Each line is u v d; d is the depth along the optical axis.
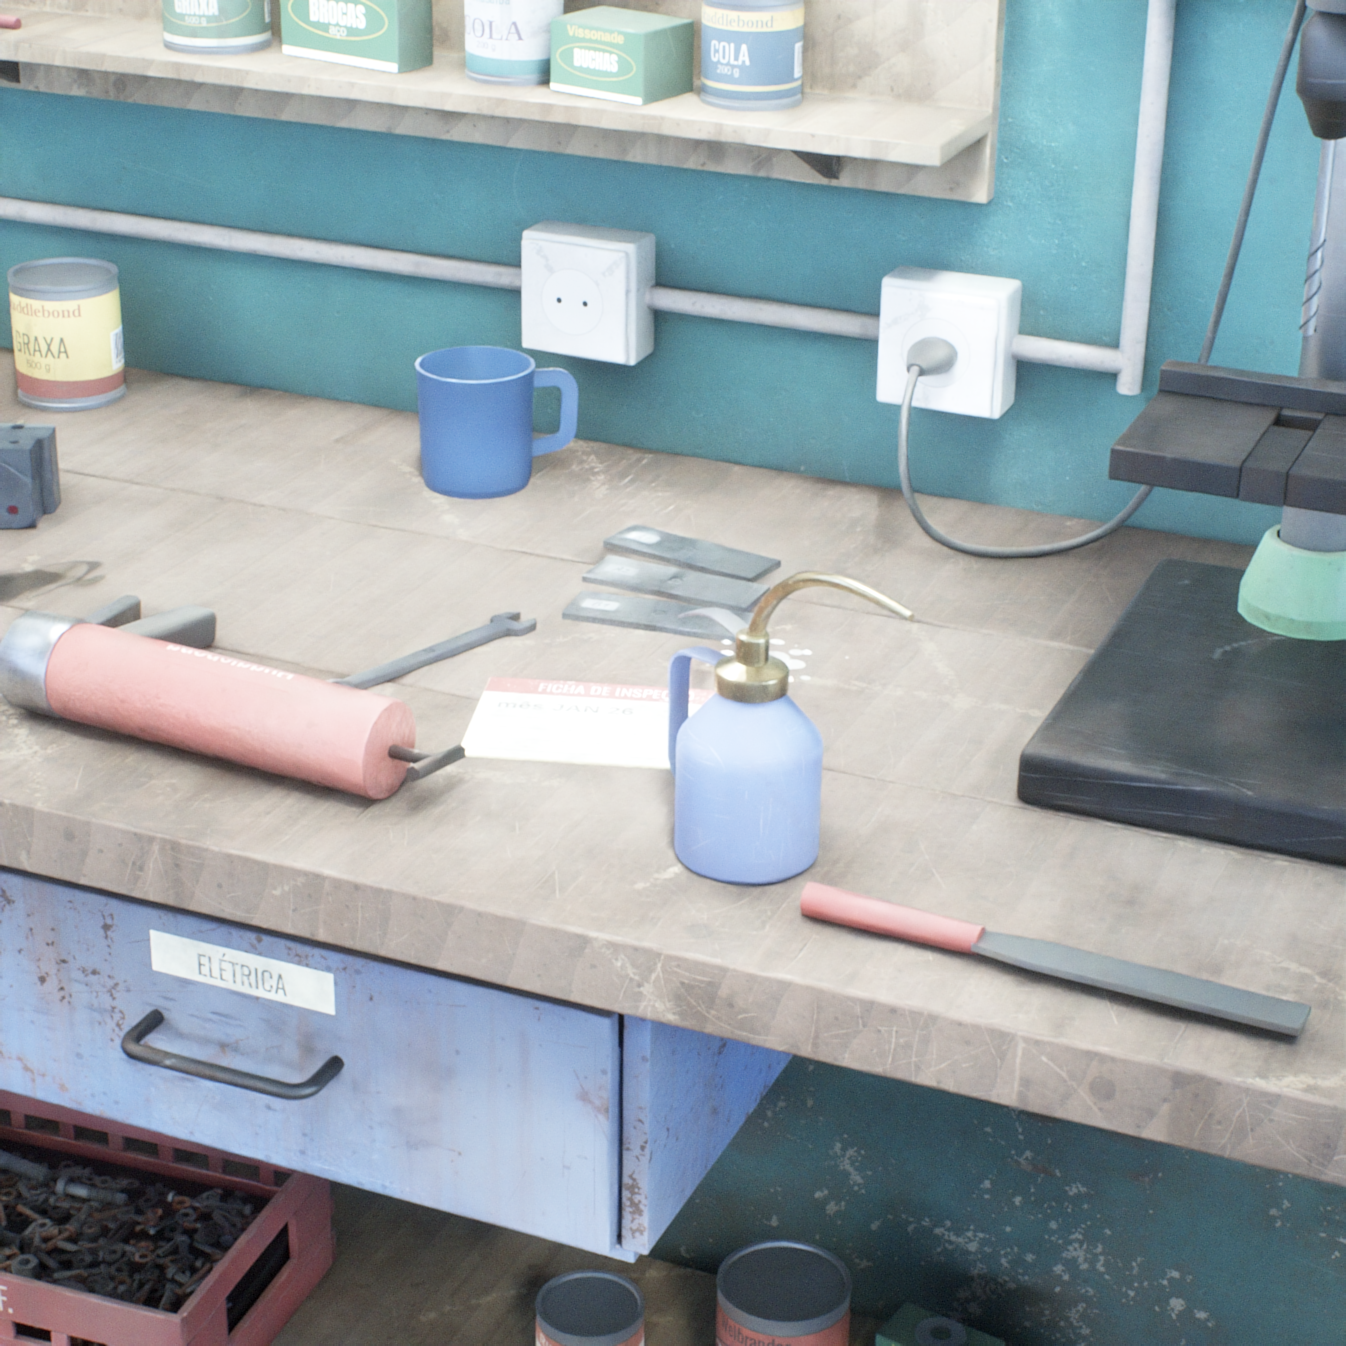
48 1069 1.645
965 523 1.938
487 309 2.093
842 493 1.990
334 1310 2.264
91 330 2.113
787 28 1.827
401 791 1.539
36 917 1.601
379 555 1.865
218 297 2.188
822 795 1.542
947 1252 2.256
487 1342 2.229
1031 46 1.849
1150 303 1.883
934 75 1.864
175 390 2.181
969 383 1.903
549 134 1.997
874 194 1.933
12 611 1.765
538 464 2.036
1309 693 1.596
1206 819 1.490
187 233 2.150
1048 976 1.363
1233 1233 2.139
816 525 1.930
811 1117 2.260
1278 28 1.779
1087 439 1.939
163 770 1.558
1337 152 1.576
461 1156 1.540
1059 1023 1.322
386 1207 2.398
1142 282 1.858
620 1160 1.520
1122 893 1.443
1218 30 1.795
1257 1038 1.313
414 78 1.922
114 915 1.576
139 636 1.592
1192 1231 2.153
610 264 1.980
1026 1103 1.330
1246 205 1.769
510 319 2.089
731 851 1.435
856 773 1.571
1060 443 1.948
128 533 1.896
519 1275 2.312
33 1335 2.126
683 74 1.880
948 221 1.919
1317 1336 2.144
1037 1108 1.328
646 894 1.434
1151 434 1.508
